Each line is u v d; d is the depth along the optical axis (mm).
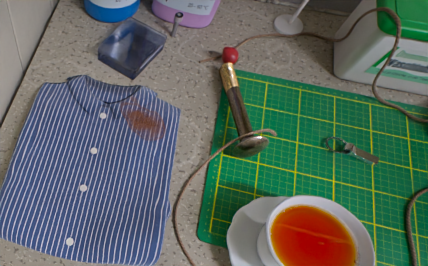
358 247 276
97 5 433
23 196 329
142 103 391
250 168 364
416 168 360
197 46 437
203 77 417
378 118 386
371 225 337
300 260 274
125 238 303
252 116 390
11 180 334
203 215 345
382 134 377
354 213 342
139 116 345
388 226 337
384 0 345
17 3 370
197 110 398
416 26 328
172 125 373
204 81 415
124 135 365
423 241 330
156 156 358
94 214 330
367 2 377
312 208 291
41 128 373
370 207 345
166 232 342
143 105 390
